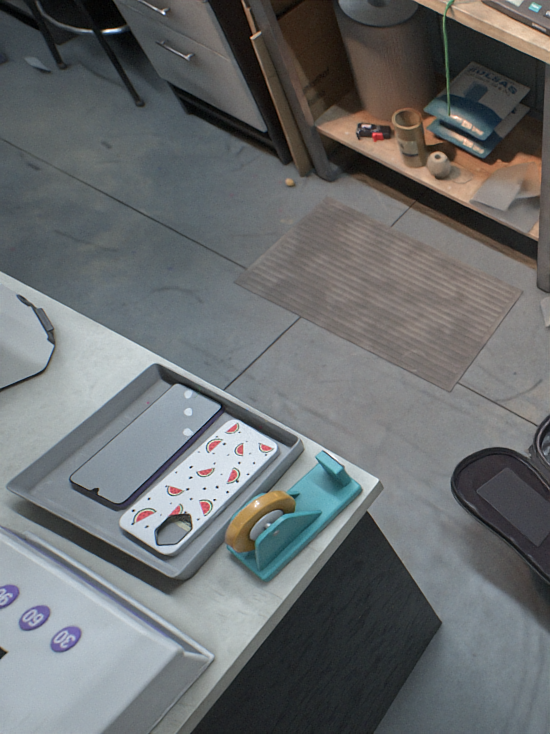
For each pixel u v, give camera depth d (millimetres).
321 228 2199
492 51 2185
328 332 1995
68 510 731
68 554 711
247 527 644
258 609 689
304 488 737
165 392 796
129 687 576
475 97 2039
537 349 2007
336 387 1899
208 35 1959
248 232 2175
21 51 2501
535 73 2159
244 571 707
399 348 1977
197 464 748
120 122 2376
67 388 806
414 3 1970
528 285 2135
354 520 757
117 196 2210
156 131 2369
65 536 720
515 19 1406
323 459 711
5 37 2527
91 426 764
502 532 1398
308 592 742
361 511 763
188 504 725
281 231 2187
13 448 767
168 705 634
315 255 2141
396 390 1905
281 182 2297
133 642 581
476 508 1431
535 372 1963
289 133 2157
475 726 1482
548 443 1818
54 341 830
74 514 729
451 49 2273
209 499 729
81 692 562
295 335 1983
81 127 2348
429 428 1847
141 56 2549
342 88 2278
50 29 2494
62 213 2158
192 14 1925
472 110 2016
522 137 2167
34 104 2381
